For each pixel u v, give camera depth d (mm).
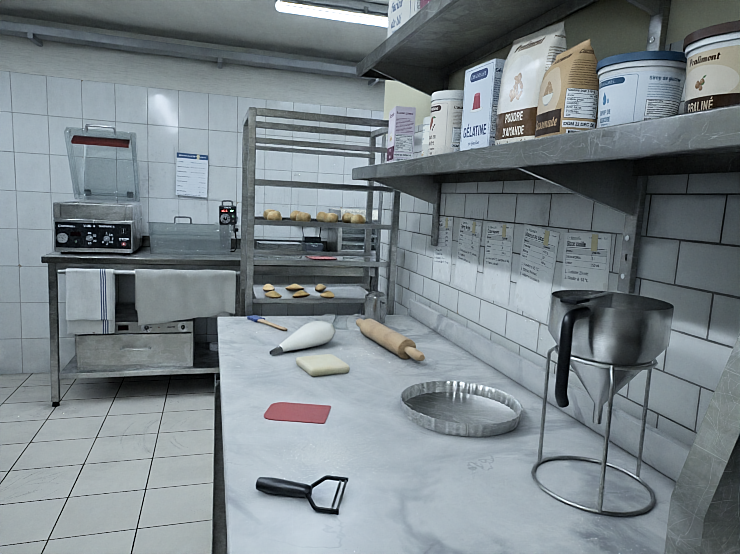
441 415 1106
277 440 961
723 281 856
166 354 3522
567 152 766
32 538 2127
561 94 935
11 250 3791
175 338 3523
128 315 3601
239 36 3722
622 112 803
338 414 1089
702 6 902
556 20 1231
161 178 3977
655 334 758
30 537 2132
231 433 981
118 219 3381
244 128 2217
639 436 962
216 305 3429
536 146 838
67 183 3822
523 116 1101
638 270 1020
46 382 3759
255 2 3047
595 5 1146
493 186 1540
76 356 3688
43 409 3314
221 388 1209
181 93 3933
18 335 3877
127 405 3425
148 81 3866
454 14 1305
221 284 3426
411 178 1859
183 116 3958
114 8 3306
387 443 971
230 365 1362
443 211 1867
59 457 2748
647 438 945
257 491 796
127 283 4017
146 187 3959
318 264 2038
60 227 3302
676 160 907
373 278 4434
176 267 3440
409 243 2182
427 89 1830
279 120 4141
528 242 1366
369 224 2069
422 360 1414
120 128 3861
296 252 2344
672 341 946
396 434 1010
